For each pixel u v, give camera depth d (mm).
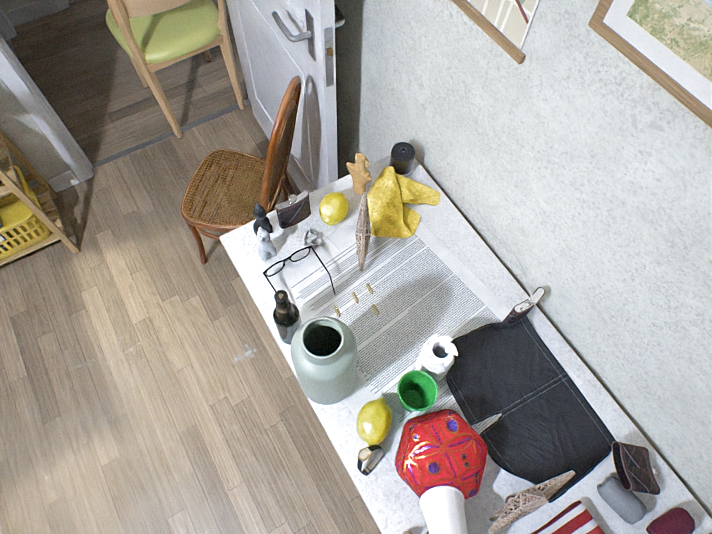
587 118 863
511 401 1141
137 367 1960
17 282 2125
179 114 2554
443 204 1388
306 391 1057
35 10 2840
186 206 1846
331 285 1275
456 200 1399
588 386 1160
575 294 1121
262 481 1774
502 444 1099
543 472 1073
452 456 984
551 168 1000
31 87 1915
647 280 913
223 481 1774
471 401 1141
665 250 847
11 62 1794
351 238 1338
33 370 1954
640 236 880
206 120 2533
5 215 2141
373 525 1712
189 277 2137
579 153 916
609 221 929
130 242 2214
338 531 1704
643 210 849
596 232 972
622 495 1009
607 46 765
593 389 1157
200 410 1886
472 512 1041
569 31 813
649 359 1006
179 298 2093
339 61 1659
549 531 1001
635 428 1117
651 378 1027
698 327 861
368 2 1323
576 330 1181
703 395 923
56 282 2125
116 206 2300
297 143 1986
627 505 1002
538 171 1039
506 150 1100
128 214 2280
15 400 1901
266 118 2299
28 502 1743
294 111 1549
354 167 1325
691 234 788
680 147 737
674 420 1025
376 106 1571
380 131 1630
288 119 1470
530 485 1064
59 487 1765
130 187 2348
